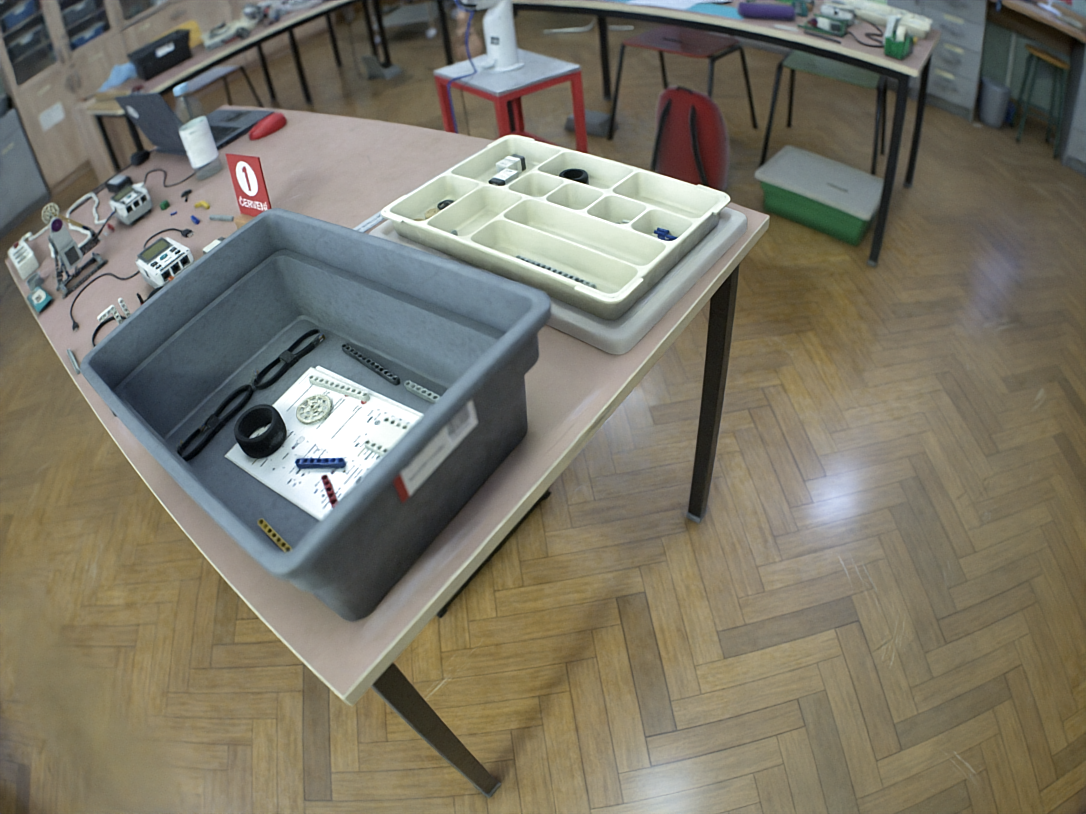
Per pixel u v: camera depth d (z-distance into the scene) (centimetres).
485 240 81.7
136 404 64.0
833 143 253.4
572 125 271.5
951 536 125.7
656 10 174.8
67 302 97.3
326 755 110.6
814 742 102.6
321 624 52.4
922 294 180.7
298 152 120.5
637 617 125.4
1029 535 121.2
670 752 106.2
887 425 148.9
